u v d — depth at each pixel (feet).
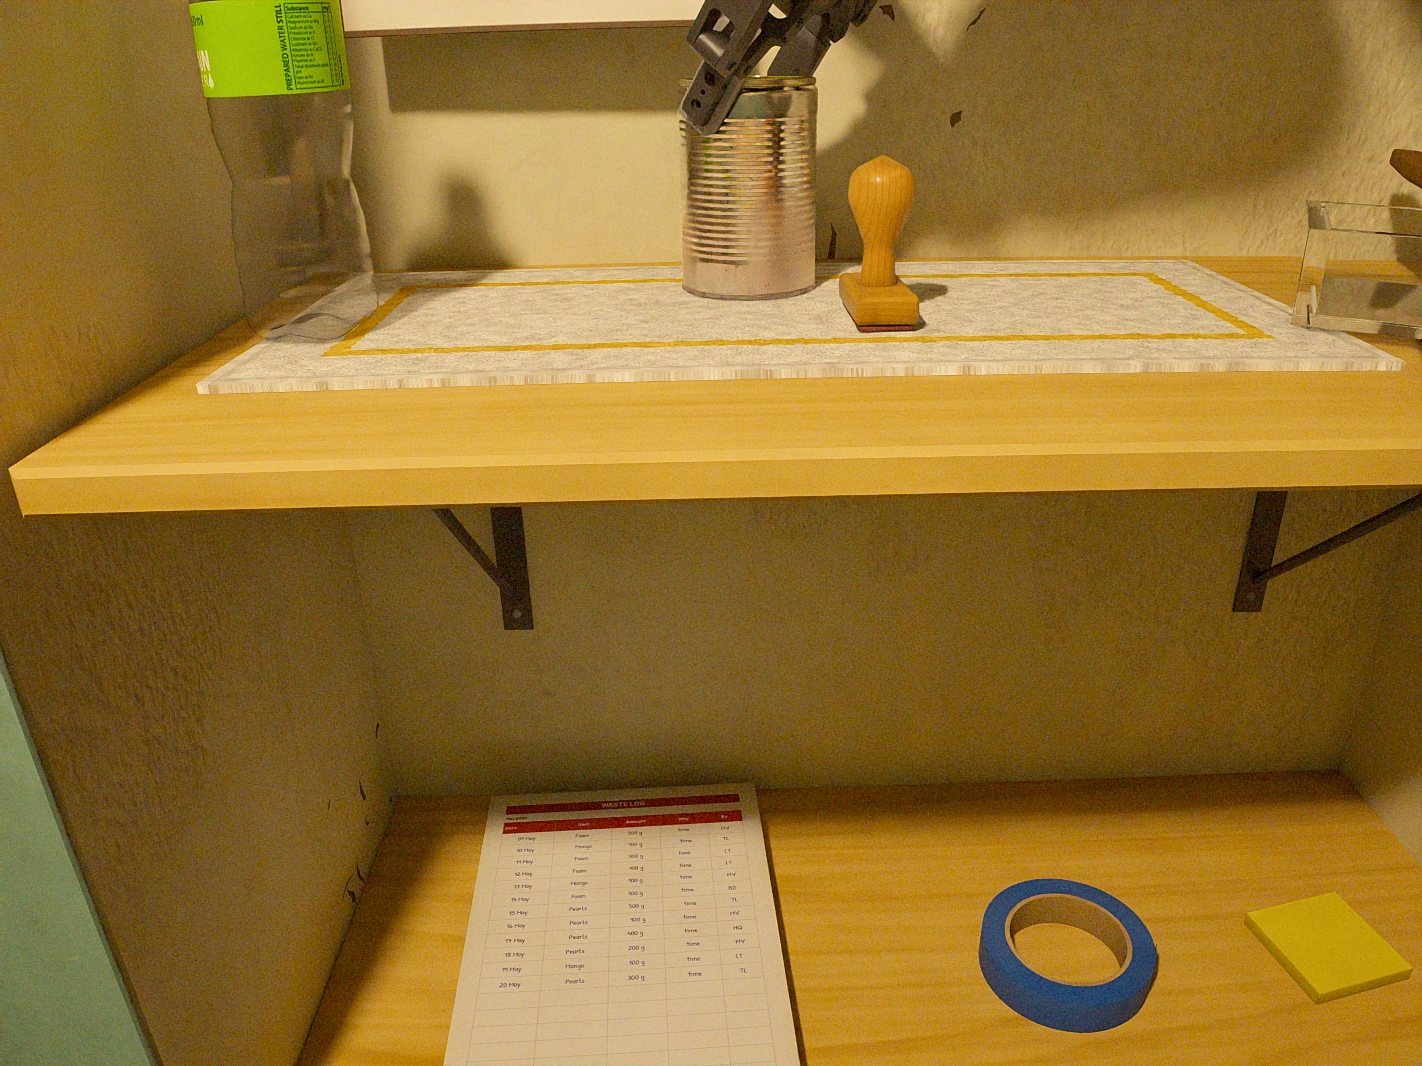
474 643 2.686
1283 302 1.886
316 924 2.252
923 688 2.764
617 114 2.156
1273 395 1.394
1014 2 2.074
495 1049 2.057
